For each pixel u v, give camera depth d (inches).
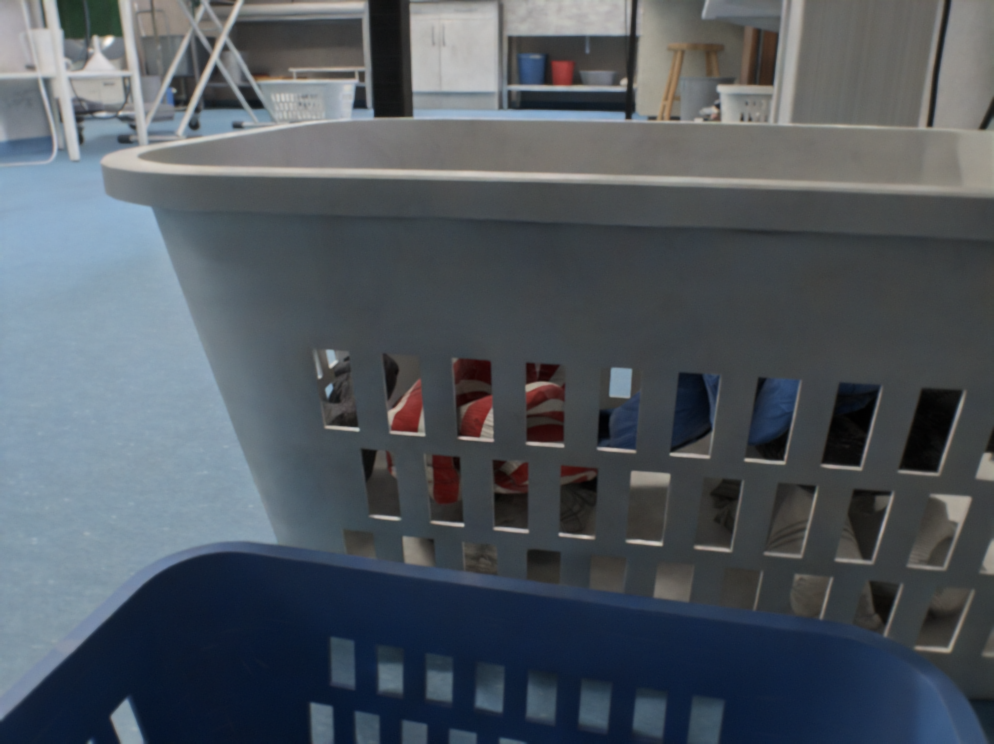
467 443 13.99
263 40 289.90
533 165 24.98
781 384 16.09
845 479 13.02
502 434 13.76
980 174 22.40
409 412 17.43
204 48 280.29
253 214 12.47
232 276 13.19
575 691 11.14
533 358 12.90
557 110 260.82
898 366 11.87
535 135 24.76
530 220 11.11
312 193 11.48
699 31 161.47
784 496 19.36
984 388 11.80
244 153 18.85
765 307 11.77
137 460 24.68
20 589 18.38
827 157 23.44
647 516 21.41
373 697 11.95
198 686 11.95
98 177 93.27
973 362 11.62
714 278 11.69
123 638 10.61
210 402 29.08
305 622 11.91
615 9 237.76
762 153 23.73
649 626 10.65
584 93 271.48
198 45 276.48
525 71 257.88
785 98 34.74
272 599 11.95
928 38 31.23
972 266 10.93
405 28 26.33
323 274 12.79
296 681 12.21
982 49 35.04
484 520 14.81
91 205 73.06
